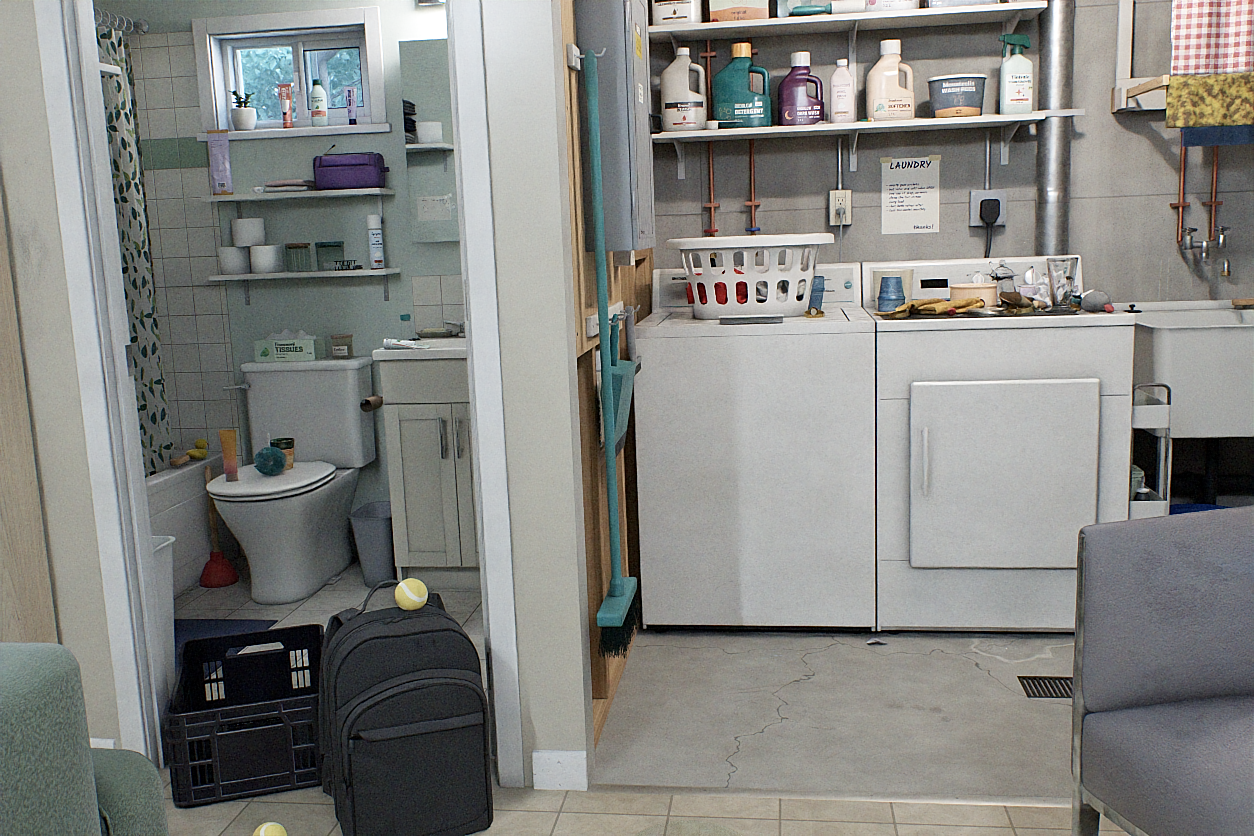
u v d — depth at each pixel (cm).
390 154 407.2
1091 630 174.0
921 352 313.7
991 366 311.8
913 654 315.9
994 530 316.2
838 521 324.4
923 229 386.2
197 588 402.4
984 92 376.3
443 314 413.7
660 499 330.5
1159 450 336.2
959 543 318.2
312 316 421.4
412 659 223.3
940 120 354.1
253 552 375.3
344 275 400.0
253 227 406.5
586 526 277.7
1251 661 170.2
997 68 374.5
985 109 377.2
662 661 317.9
